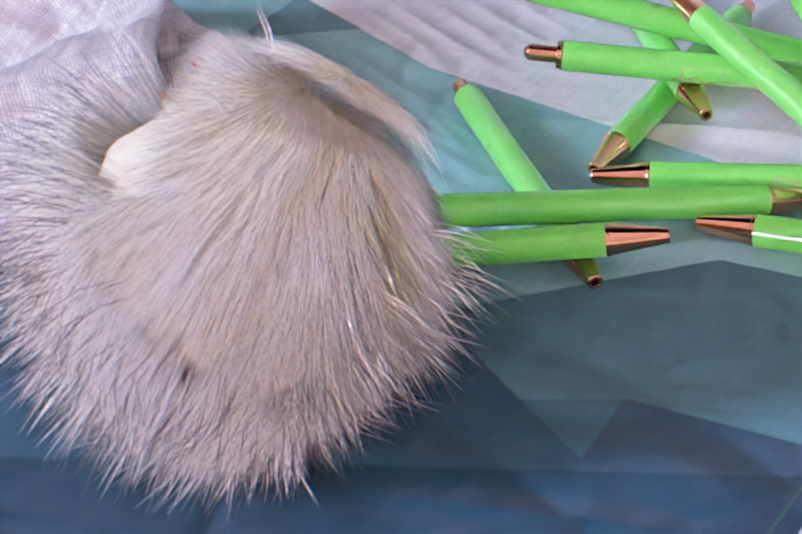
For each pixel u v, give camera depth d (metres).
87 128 0.585
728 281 0.677
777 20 0.849
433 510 0.574
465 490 0.582
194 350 0.535
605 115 0.777
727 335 0.650
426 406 0.616
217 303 0.548
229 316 0.549
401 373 0.594
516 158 0.725
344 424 0.587
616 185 0.723
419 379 0.628
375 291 0.560
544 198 0.678
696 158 0.748
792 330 0.653
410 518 0.571
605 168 0.724
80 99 0.580
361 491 0.581
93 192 0.559
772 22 0.847
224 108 0.562
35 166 0.569
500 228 0.705
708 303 0.666
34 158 0.575
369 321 0.569
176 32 0.828
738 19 0.827
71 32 0.764
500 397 0.621
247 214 0.544
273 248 0.551
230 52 0.580
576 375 0.631
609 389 0.625
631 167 0.722
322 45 0.827
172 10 0.832
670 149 0.754
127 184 0.571
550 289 0.672
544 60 0.748
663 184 0.720
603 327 0.653
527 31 0.839
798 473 0.590
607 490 0.582
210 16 0.849
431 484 0.584
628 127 0.746
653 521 0.571
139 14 0.748
